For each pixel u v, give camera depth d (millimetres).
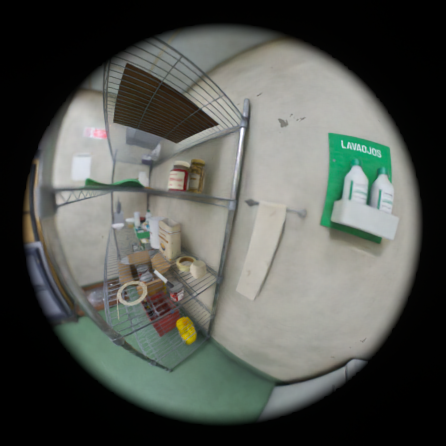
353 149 124
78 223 542
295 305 275
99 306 517
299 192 259
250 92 269
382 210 77
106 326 92
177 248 511
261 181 330
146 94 144
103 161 623
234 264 435
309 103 159
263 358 350
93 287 668
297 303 271
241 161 343
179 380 267
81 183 494
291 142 243
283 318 301
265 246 289
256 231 302
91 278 674
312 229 245
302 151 229
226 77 311
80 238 573
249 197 365
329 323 180
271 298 336
